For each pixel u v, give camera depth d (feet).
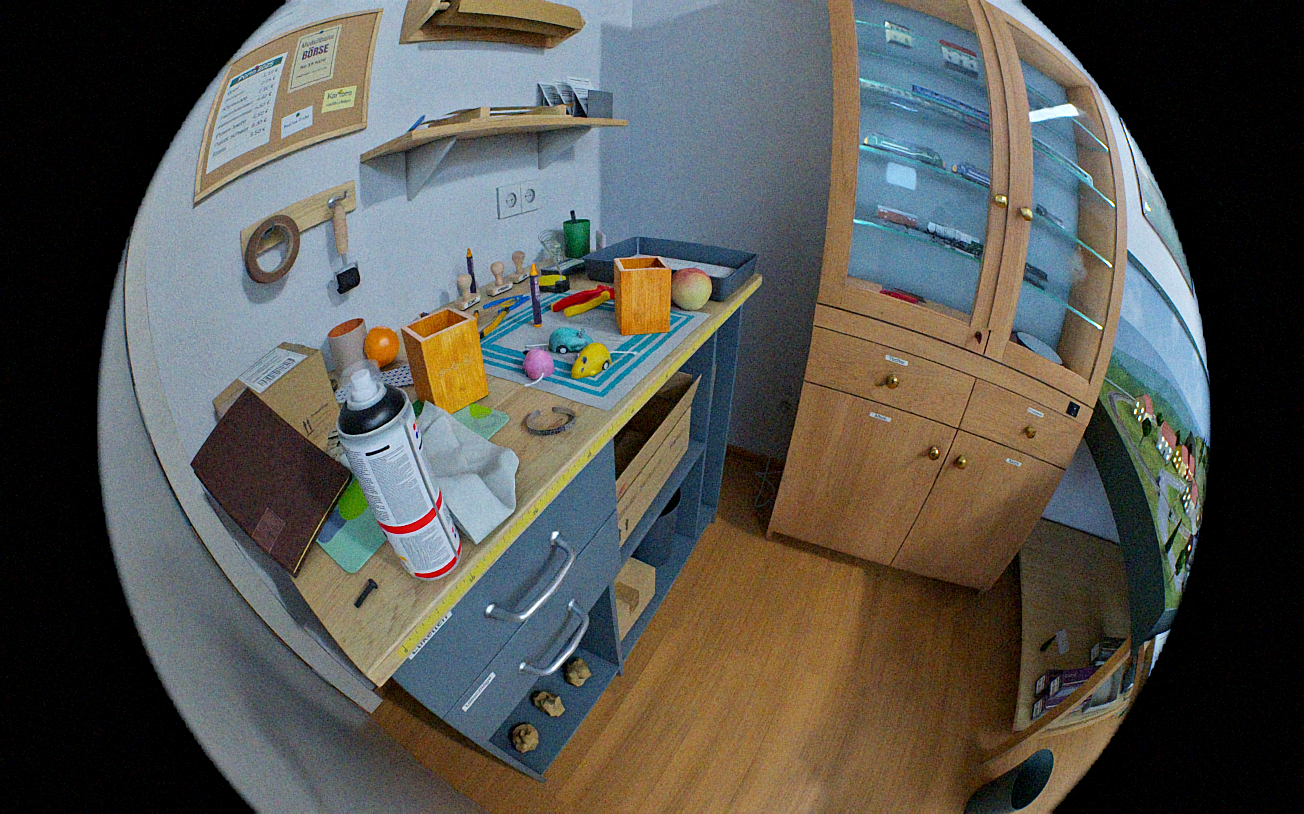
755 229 4.324
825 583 4.281
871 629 3.735
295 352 1.561
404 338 1.654
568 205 3.862
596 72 3.340
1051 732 1.482
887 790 2.169
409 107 1.908
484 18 1.647
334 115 1.402
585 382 1.981
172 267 0.752
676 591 4.281
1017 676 2.694
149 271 0.532
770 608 4.075
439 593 1.071
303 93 1.069
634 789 2.534
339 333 2.081
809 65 2.974
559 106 2.441
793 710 3.116
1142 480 1.308
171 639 0.239
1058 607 2.727
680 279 2.557
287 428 1.223
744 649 3.704
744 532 4.922
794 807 2.261
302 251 1.706
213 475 0.874
